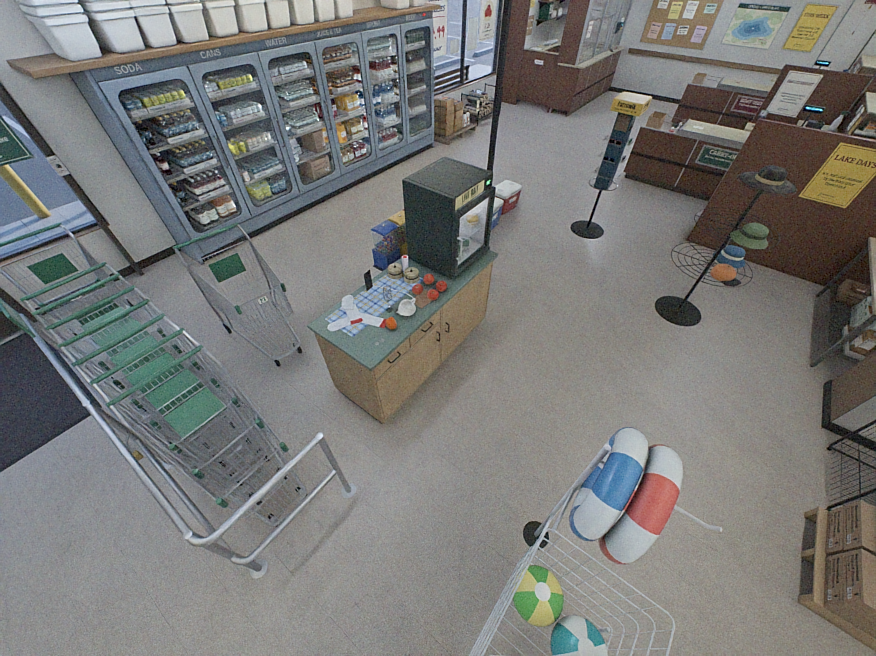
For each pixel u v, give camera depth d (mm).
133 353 2377
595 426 3063
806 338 3762
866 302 3572
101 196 3803
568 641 1714
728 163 5219
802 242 4203
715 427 3069
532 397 3248
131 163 3705
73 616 2183
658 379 3394
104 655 2068
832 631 2175
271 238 4868
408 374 2904
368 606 2231
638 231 5083
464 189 2497
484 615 2208
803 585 2328
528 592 1835
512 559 2407
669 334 3778
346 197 5637
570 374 3422
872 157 3503
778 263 4462
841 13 6754
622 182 6081
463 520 2563
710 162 5336
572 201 5631
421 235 2820
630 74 9154
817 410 3191
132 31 3105
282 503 2625
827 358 3586
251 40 3761
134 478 2733
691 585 2321
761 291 4252
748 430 3054
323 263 4517
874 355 2950
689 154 5433
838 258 4095
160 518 2550
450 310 2990
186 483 2712
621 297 4155
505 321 3878
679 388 3330
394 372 2689
